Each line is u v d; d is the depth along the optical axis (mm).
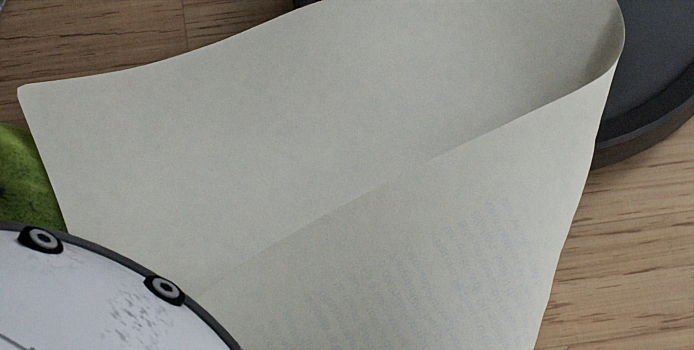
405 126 605
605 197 623
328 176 593
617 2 609
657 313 607
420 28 624
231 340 282
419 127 605
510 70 615
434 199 552
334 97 609
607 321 606
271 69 613
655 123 609
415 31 623
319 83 611
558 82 607
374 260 553
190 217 577
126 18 646
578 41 610
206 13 647
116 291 267
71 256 272
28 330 248
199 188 585
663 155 629
